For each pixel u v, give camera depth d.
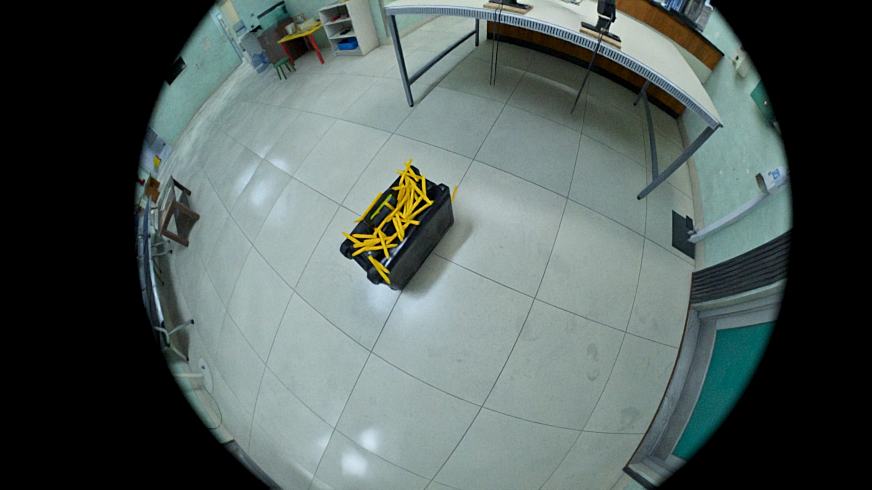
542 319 0.983
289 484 0.415
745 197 0.615
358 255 0.789
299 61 2.241
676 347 0.824
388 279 0.757
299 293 1.033
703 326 0.806
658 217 1.165
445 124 1.455
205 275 1.032
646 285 1.004
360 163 1.352
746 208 0.558
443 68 1.756
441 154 1.354
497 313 1.004
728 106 0.737
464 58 1.830
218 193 1.355
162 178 1.772
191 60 1.569
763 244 0.400
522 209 1.203
